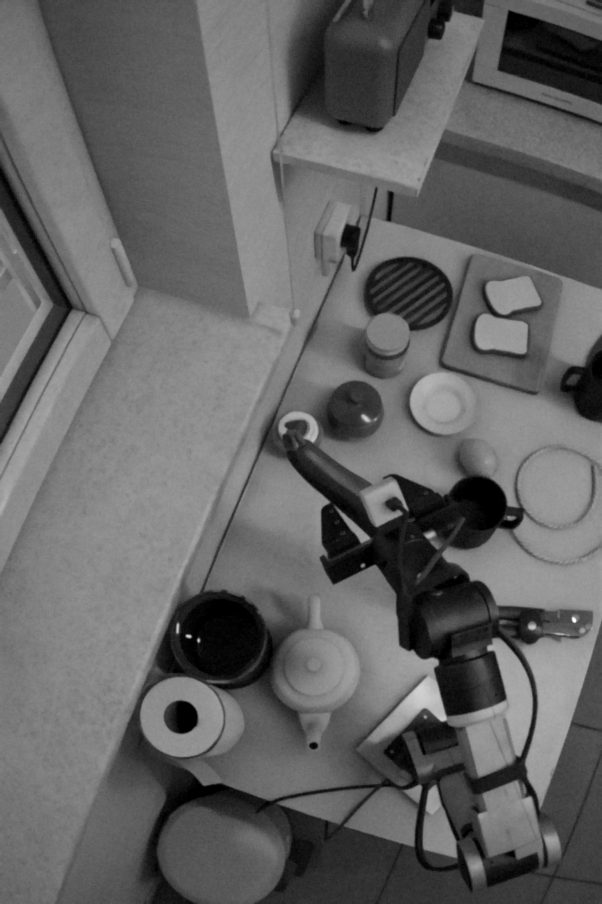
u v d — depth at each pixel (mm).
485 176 1475
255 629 1147
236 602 1043
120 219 846
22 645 823
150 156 719
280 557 1194
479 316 1304
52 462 900
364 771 1078
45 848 739
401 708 1098
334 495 866
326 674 1020
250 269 895
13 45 510
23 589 846
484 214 1584
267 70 708
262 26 650
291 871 1369
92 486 888
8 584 848
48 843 742
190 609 1040
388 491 758
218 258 857
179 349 949
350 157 803
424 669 1130
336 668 1027
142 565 855
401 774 1024
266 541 1203
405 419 1271
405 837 1040
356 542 807
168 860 1360
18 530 823
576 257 1594
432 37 815
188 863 1349
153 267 925
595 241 1522
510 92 1396
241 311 954
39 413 812
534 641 1114
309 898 1654
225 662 1130
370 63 704
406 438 1259
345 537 814
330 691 1027
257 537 1206
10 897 713
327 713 1057
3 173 633
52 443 842
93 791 767
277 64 727
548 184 1426
